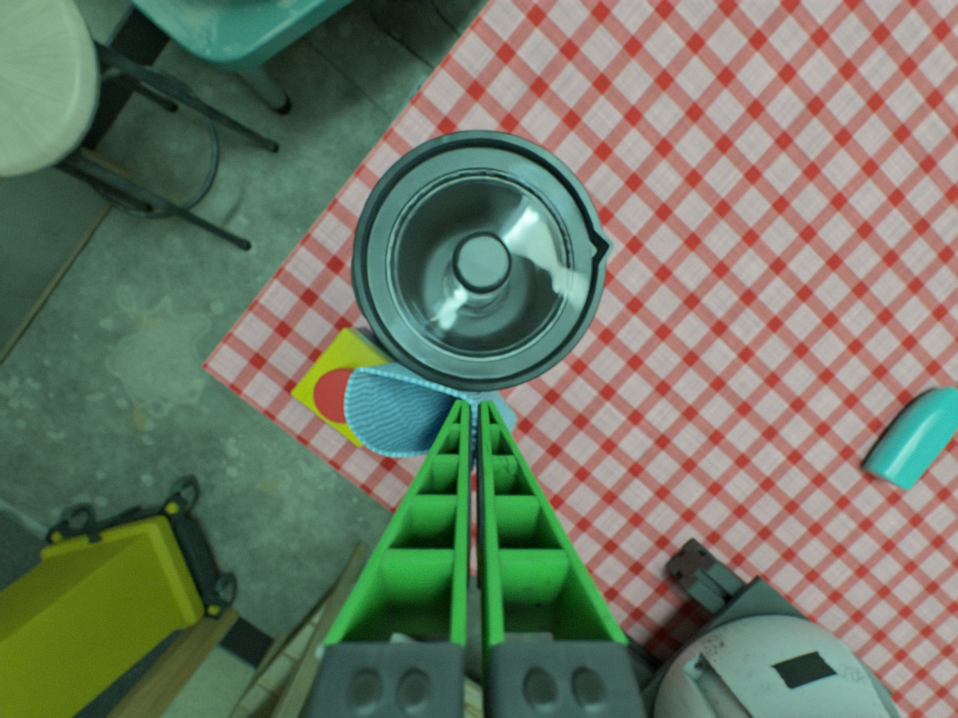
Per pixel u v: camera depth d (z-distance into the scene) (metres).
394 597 0.074
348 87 0.955
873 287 0.345
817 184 0.329
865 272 0.342
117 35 0.836
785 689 0.286
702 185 0.326
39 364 1.029
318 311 0.330
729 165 0.324
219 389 1.056
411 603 0.075
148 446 1.073
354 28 0.936
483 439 0.099
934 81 0.320
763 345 0.349
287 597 1.158
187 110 0.950
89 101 0.520
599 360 0.346
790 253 0.337
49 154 0.524
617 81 0.311
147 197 0.706
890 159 0.328
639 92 0.313
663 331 0.344
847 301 0.346
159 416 1.061
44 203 0.836
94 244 0.989
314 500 1.115
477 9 0.939
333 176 0.985
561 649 0.055
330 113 0.962
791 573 0.386
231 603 1.154
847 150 0.326
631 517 0.370
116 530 0.954
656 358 0.347
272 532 1.125
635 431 0.357
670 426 0.358
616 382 0.349
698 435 0.360
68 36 0.496
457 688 0.051
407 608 0.076
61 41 0.497
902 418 0.355
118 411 1.055
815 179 0.329
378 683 0.051
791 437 0.364
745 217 0.331
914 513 0.381
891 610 0.397
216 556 1.130
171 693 0.903
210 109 0.760
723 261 0.336
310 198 0.991
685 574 0.352
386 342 0.148
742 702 0.291
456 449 0.107
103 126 0.936
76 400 1.047
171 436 1.071
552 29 0.304
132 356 1.034
